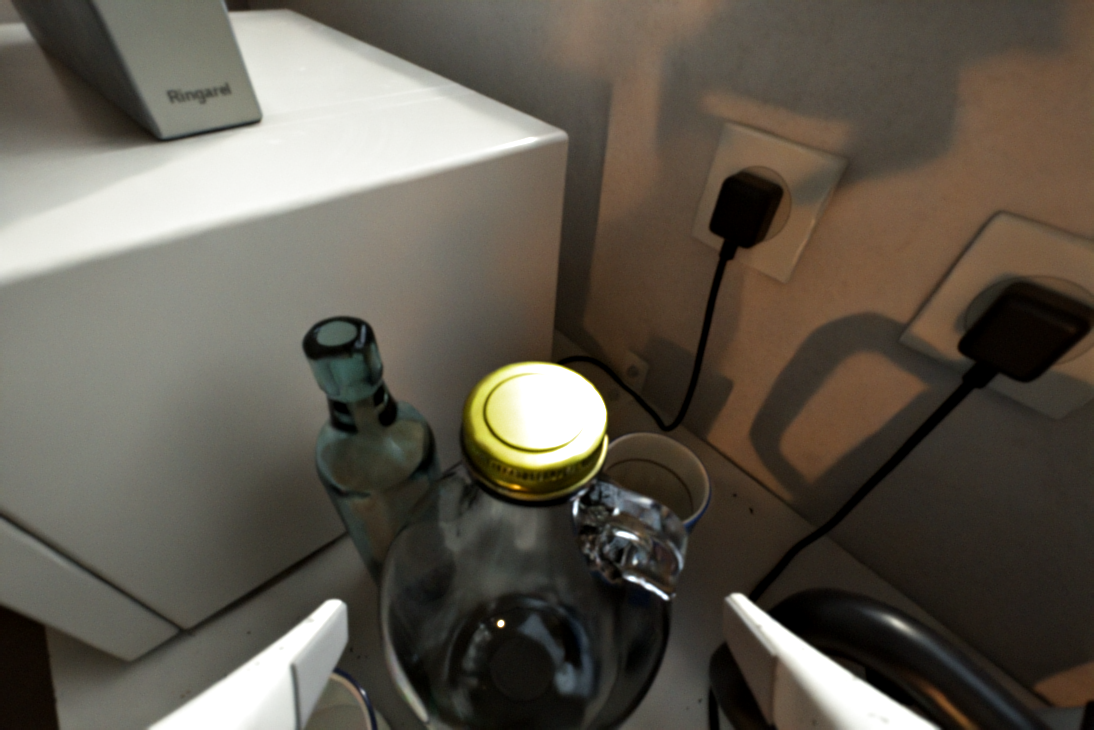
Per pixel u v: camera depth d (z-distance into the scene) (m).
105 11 0.204
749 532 0.401
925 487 0.325
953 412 0.291
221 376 0.229
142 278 0.185
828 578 0.376
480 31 0.456
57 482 0.207
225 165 0.227
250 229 0.201
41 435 0.193
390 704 0.303
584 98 0.398
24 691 0.987
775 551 0.390
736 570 0.377
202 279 0.199
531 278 0.340
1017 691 0.327
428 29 0.516
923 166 0.250
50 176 0.209
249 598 0.343
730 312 0.382
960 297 0.255
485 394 0.127
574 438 0.118
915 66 0.235
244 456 0.264
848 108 0.263
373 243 0.242
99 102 0.278
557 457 0.114
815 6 0.254
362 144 0.254
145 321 0.194
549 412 0.124
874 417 0.330
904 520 0.348
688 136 0.342
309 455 0.296
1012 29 0.206
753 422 0.415
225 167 0.225
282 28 0.445
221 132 0.255
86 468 0.212
